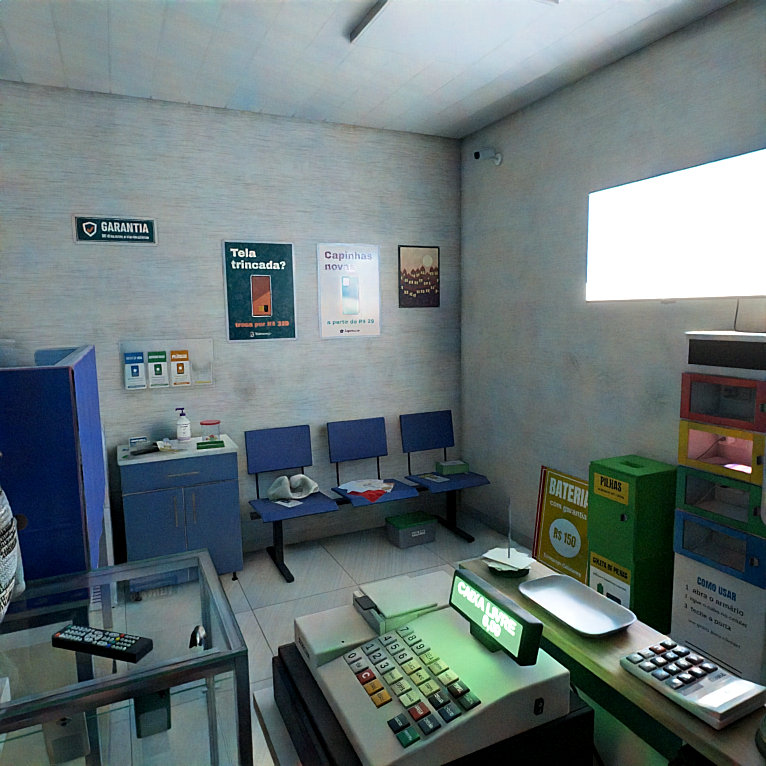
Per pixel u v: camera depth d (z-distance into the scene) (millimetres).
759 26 2199
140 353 3308
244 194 3476
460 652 849
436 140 3986
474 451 4188
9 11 2260
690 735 706
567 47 2661
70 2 2204
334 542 3861
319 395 3820
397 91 3159
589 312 3084
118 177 3179
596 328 3047
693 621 2354
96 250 3171
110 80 2945
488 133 3775
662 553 2617
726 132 2343
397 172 3887
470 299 4099
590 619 953
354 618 978
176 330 3393
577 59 2792
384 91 3158
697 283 2421
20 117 2959
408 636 900
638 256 2681
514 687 766
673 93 2546
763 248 2168
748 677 2158
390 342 4002
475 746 738
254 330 3580
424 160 3964
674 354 2633
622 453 2947
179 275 3368
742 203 2227
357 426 3853
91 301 3187
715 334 2182
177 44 2563
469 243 4061
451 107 3427
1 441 1326
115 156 3162
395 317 3998
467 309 4142
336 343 3832
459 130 3872
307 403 3790
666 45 2561
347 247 3782
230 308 3503
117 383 3288
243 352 3575
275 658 964
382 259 3909
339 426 3800
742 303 2333
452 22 2320
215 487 3179
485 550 3690
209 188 3387
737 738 690
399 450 4125
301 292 3692
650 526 2563
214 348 3498
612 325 2948
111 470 3324
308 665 917
